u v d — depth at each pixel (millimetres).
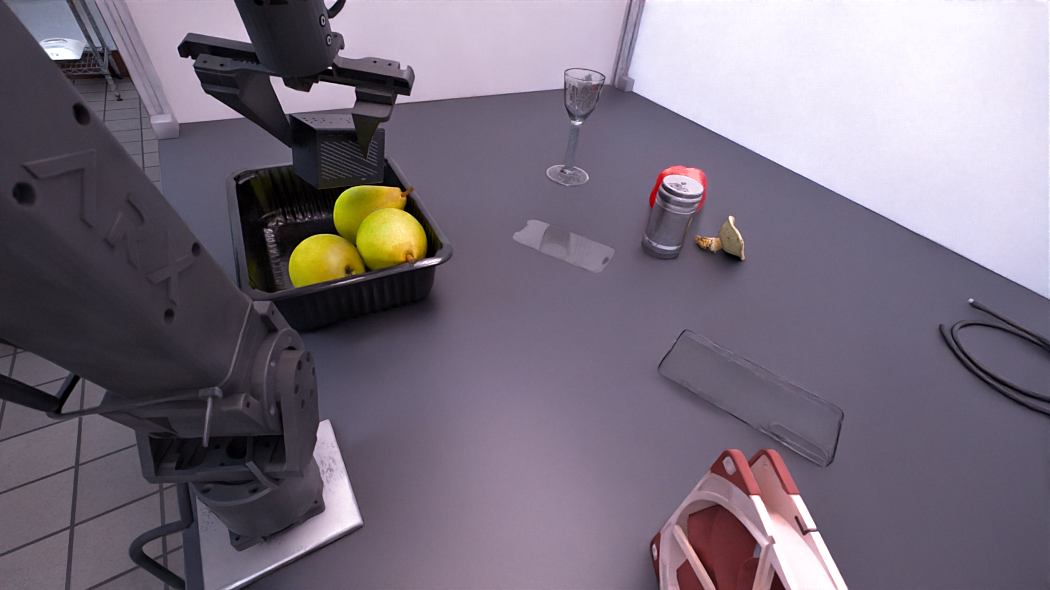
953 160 641
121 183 134
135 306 141
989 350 508
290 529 289
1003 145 594
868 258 630
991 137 602
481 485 332
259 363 224
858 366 467
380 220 427
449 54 876
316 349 410
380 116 352
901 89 667
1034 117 564
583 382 413
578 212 642
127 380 179
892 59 665
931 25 619
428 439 355
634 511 329
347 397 375
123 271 135
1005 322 545
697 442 378
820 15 726
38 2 2453
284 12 288
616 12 1012
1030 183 584
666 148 854
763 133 862
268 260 482
